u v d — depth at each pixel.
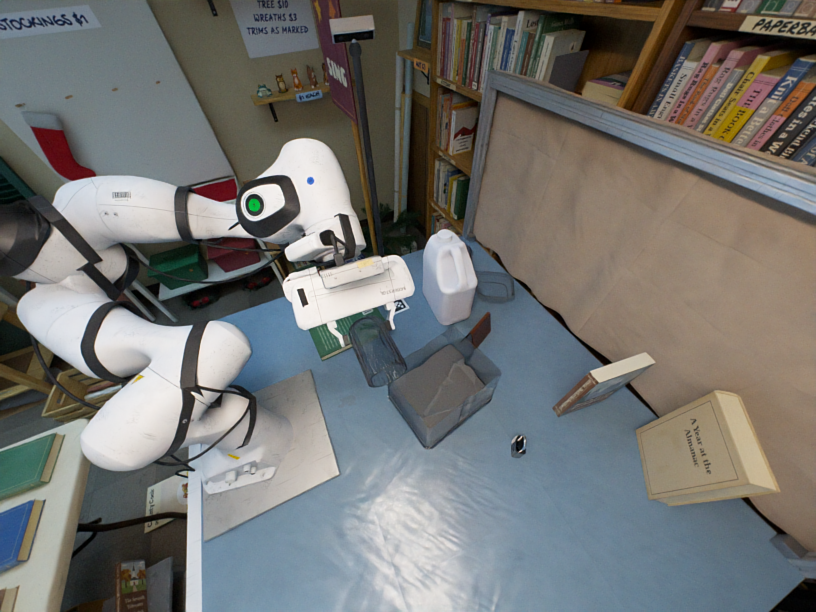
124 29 1.343
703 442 0.521
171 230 0.484
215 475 0.628
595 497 0.629
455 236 0.826
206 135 1.738
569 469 0.665
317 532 0.617
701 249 0.540
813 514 0.521
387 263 0.463
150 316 2.156
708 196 0.501
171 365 0.429
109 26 1.320
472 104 1.232
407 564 0.577
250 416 0.567
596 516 0.608
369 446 0.720
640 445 0.681
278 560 0.592
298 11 1.590
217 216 0.536
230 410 0.536
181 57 1.528
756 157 0.421
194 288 2.084
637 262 0.646
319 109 1.952
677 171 0.526
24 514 0.766
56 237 0.450
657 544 0.575
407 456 0.701
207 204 0.524
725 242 0.507
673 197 0.543
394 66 1.960
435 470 0.678
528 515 0.615
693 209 0.525
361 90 0.664
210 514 0.636
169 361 0.432
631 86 0.614
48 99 1.393
